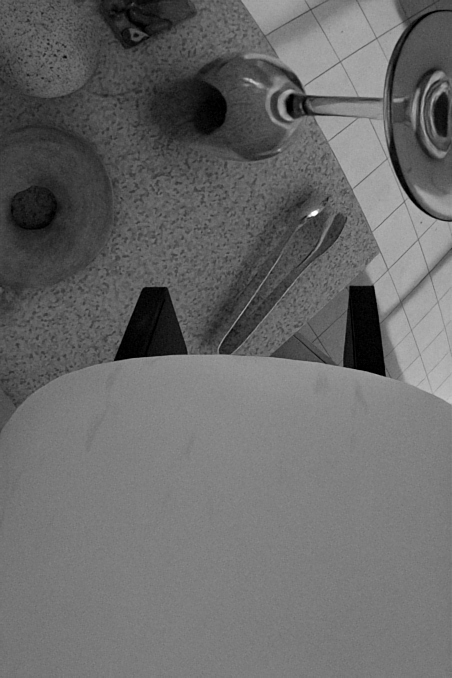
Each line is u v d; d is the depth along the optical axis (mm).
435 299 1823
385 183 1429
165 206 291
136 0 213
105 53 229
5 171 206
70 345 306
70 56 179
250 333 342
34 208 255
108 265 293
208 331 348
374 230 1498
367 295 65
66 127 241
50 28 164
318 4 1047
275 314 367
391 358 1857
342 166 1331
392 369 1897
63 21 167
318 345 1623
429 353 1983
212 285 332
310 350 1109
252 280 337
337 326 1622
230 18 246
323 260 363
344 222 328
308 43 1099
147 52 238
